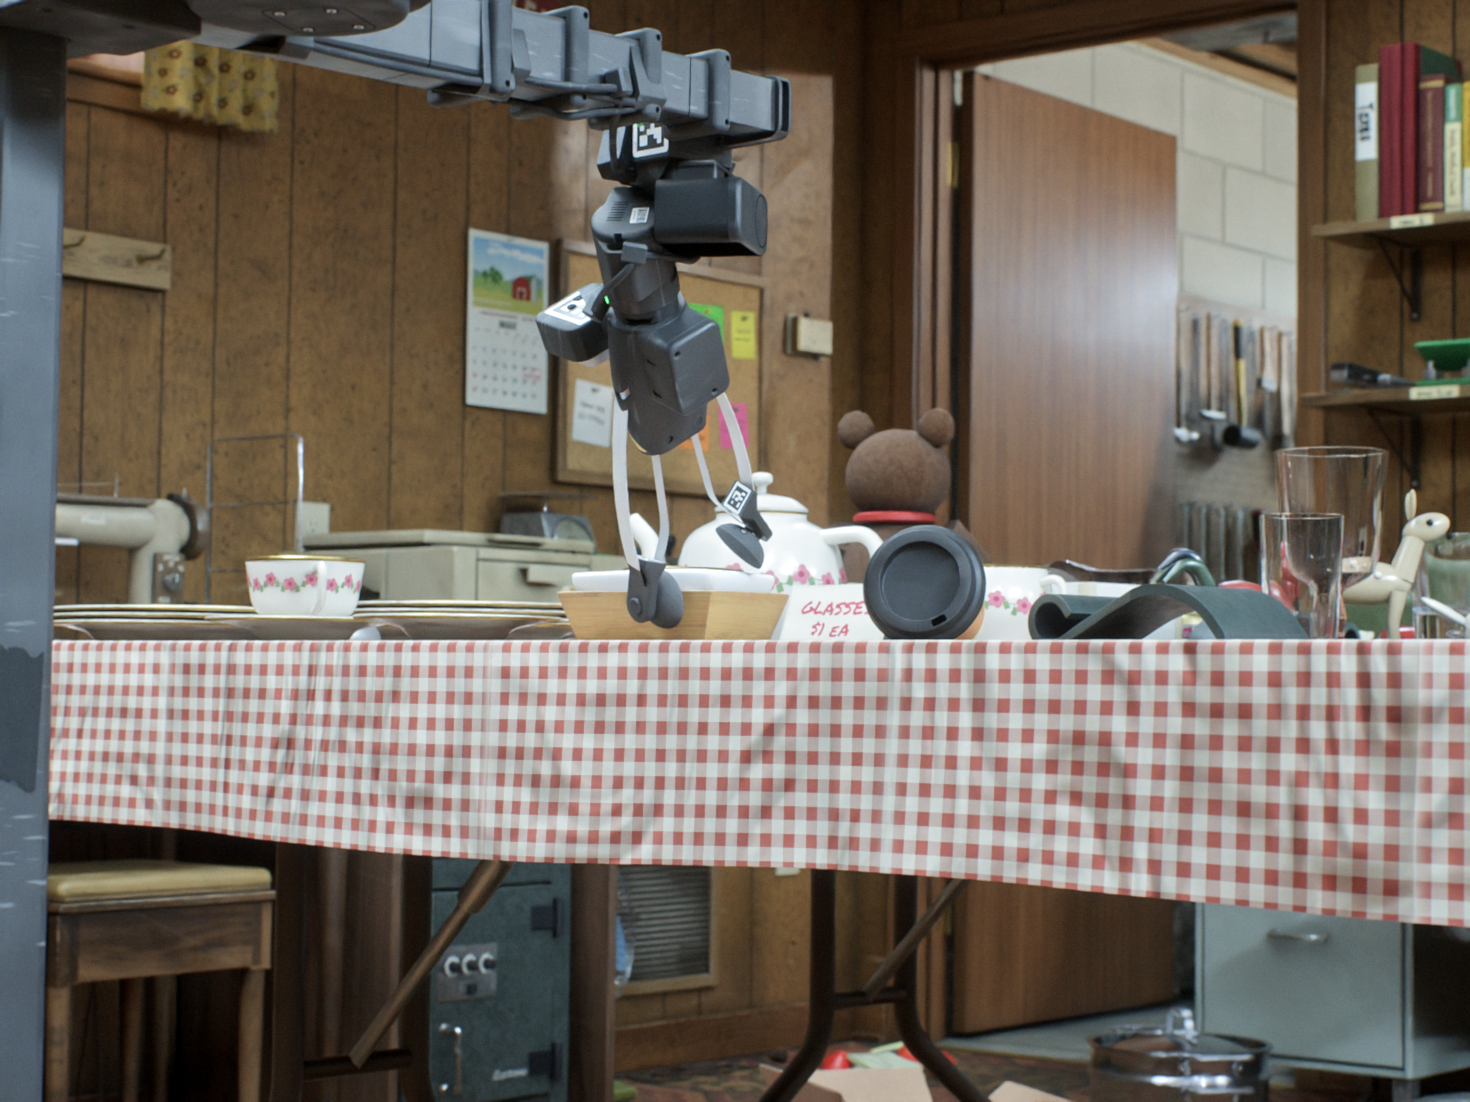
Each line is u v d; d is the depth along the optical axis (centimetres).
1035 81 628.2
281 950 222.3
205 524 410.4
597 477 508.7
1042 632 185.2
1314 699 135.8
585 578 185.6
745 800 158.1
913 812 150.1
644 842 162.6
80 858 420.4
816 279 564.0
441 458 481.0
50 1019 358.9
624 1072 512.5
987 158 578.6
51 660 132.0
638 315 167.3
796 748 156.1
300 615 201.6
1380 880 132.8
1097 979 606.1
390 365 472.2
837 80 570.9
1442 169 472.2
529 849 167.6
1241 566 681.2
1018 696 146.8
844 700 154.1
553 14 151.3
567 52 150.3
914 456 298.6
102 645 196.1
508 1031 425.9
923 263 567.2
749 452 544.0
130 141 430.6
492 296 490.2
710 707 160.2
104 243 423.4
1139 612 181.8
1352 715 134.4
